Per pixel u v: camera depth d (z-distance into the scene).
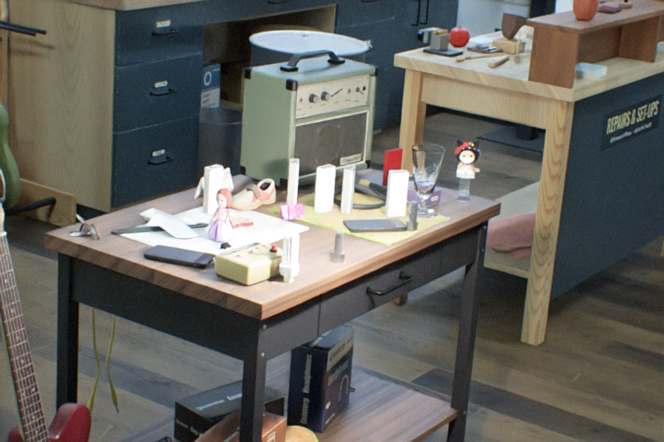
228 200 3.043
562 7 5.519
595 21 4.449
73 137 5.438
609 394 4.320
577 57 4.661
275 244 2.901
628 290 5.244
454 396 3.681
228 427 3.134
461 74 4.557
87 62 5.308
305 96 3.433
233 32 6.659
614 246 5.121
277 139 3.434
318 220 3.264
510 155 7.041
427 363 4.447
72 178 5.490
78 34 5.304
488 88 4.568
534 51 4.390
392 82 7.244
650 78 5.028
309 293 2.876
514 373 4.422
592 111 4.656
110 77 5.257
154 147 5.512
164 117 5.520
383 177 3.559
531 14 7.141
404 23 7.207
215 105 6.344
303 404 3.492
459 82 4.625
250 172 3.517
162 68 5.442
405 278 3.226
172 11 5.412
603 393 4.324
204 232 3.127
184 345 4.442
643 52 4.894
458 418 3.689
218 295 2.802
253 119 3.475
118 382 4.143
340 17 6.393
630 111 4.940
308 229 3.210
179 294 2.904
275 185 3.474
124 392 4.080
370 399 3.708
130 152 5.400
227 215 3.055
